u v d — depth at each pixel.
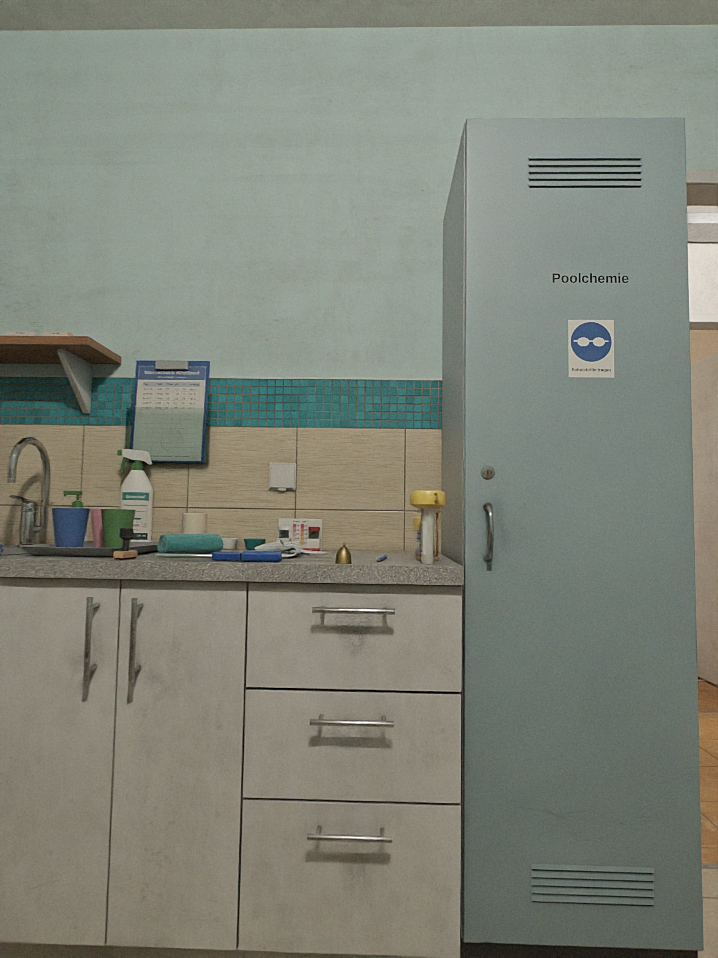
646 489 1.335
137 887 1.250
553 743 1.303
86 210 1.940
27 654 1.290
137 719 1.274
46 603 1.296
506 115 1.922
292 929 1.235
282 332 1.894
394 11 1.892
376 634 1.272
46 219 1.942
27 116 1.968
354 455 1.859
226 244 1.919
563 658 1.315
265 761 1.260
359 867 1.240
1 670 1.289
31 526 1.776
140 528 1.773
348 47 1.953
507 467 1.347
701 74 1.913
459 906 1.229
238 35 1.967
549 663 1.315
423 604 1.273
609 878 1.279
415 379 1.870
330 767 1.256
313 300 1.899
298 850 1.246
